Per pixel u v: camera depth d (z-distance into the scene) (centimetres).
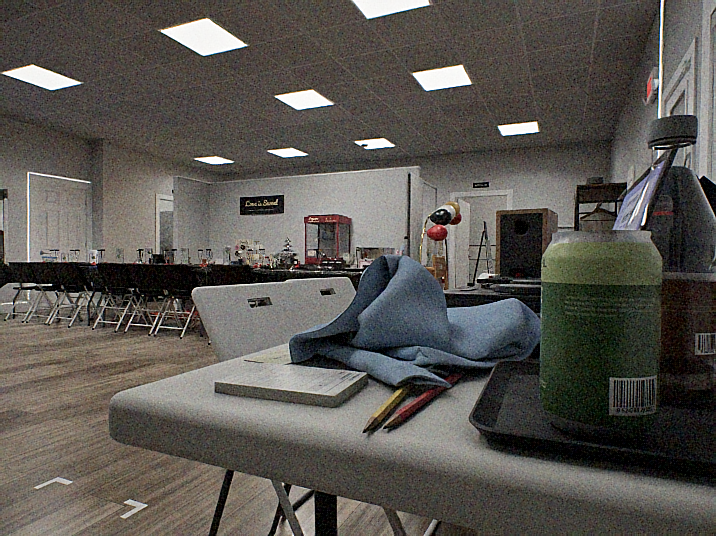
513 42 442.1
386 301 44.9
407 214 599.7
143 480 176.6
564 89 561.0
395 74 520.5
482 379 42.1
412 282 47.1
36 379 321.7
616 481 22.9
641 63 465.2
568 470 23.9
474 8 383.4
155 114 672.7
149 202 939.8
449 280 906.2
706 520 20.7
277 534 142.7
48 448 205.5
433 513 25.9
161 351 423.0
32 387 301.8
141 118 692.5
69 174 787.8
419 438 27.9
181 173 1016.5
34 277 611.1
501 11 387.6
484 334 47.6
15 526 145.7
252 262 779.9
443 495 25.6
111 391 294.4
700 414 31.9
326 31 424.2
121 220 881.3
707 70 235.7
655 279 26.1
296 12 392.1
